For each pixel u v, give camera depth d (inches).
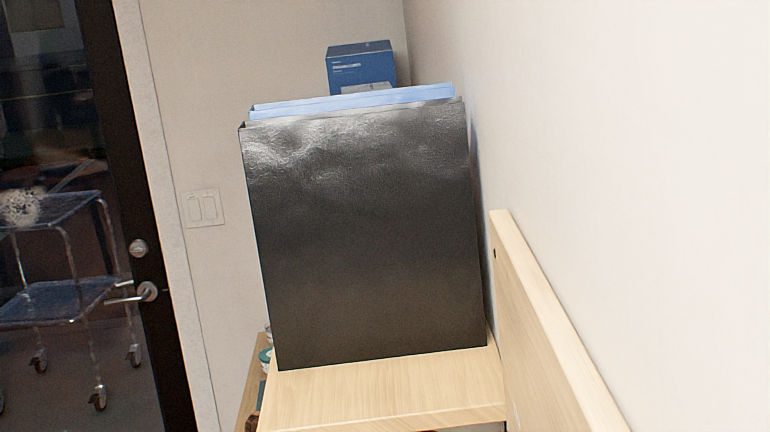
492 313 43.52
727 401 12.54
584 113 19.06
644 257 15.82
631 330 17.35
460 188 40.36
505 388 33.56
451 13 45.71
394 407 38.12
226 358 114.27
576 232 21.39
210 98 104.98
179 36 102.85
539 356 23.96
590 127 18.67
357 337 42.17
